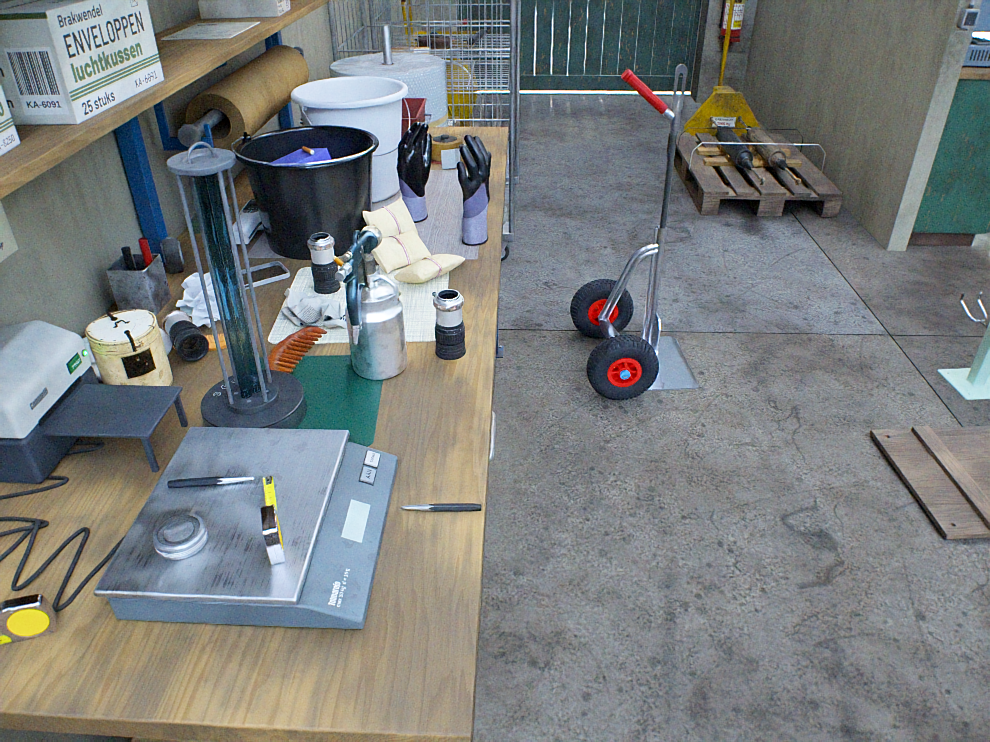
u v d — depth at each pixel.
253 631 0.834
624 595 1.978
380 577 0.900
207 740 0.756
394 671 0.791
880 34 3.876
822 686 1.740
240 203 1.963
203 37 1.495
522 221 4.160
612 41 6.463
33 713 0.747
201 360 1.314
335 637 0.828
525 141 5.450
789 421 2.609
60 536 0.957
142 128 1.612
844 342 3.053
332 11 3.075
